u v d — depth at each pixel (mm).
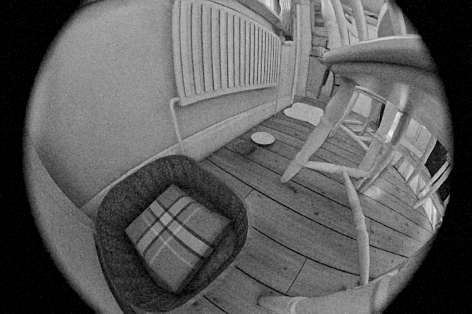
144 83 258
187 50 265
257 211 367
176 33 208
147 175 333
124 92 219
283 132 805
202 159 578
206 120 527
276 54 635
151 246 191
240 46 400
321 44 1446
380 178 396
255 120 849
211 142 584
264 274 203
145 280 124
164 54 258
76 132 122
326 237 258
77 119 116
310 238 270
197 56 296
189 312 94
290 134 784
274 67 692
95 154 193
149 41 196
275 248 263
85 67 81
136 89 246
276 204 385
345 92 168
